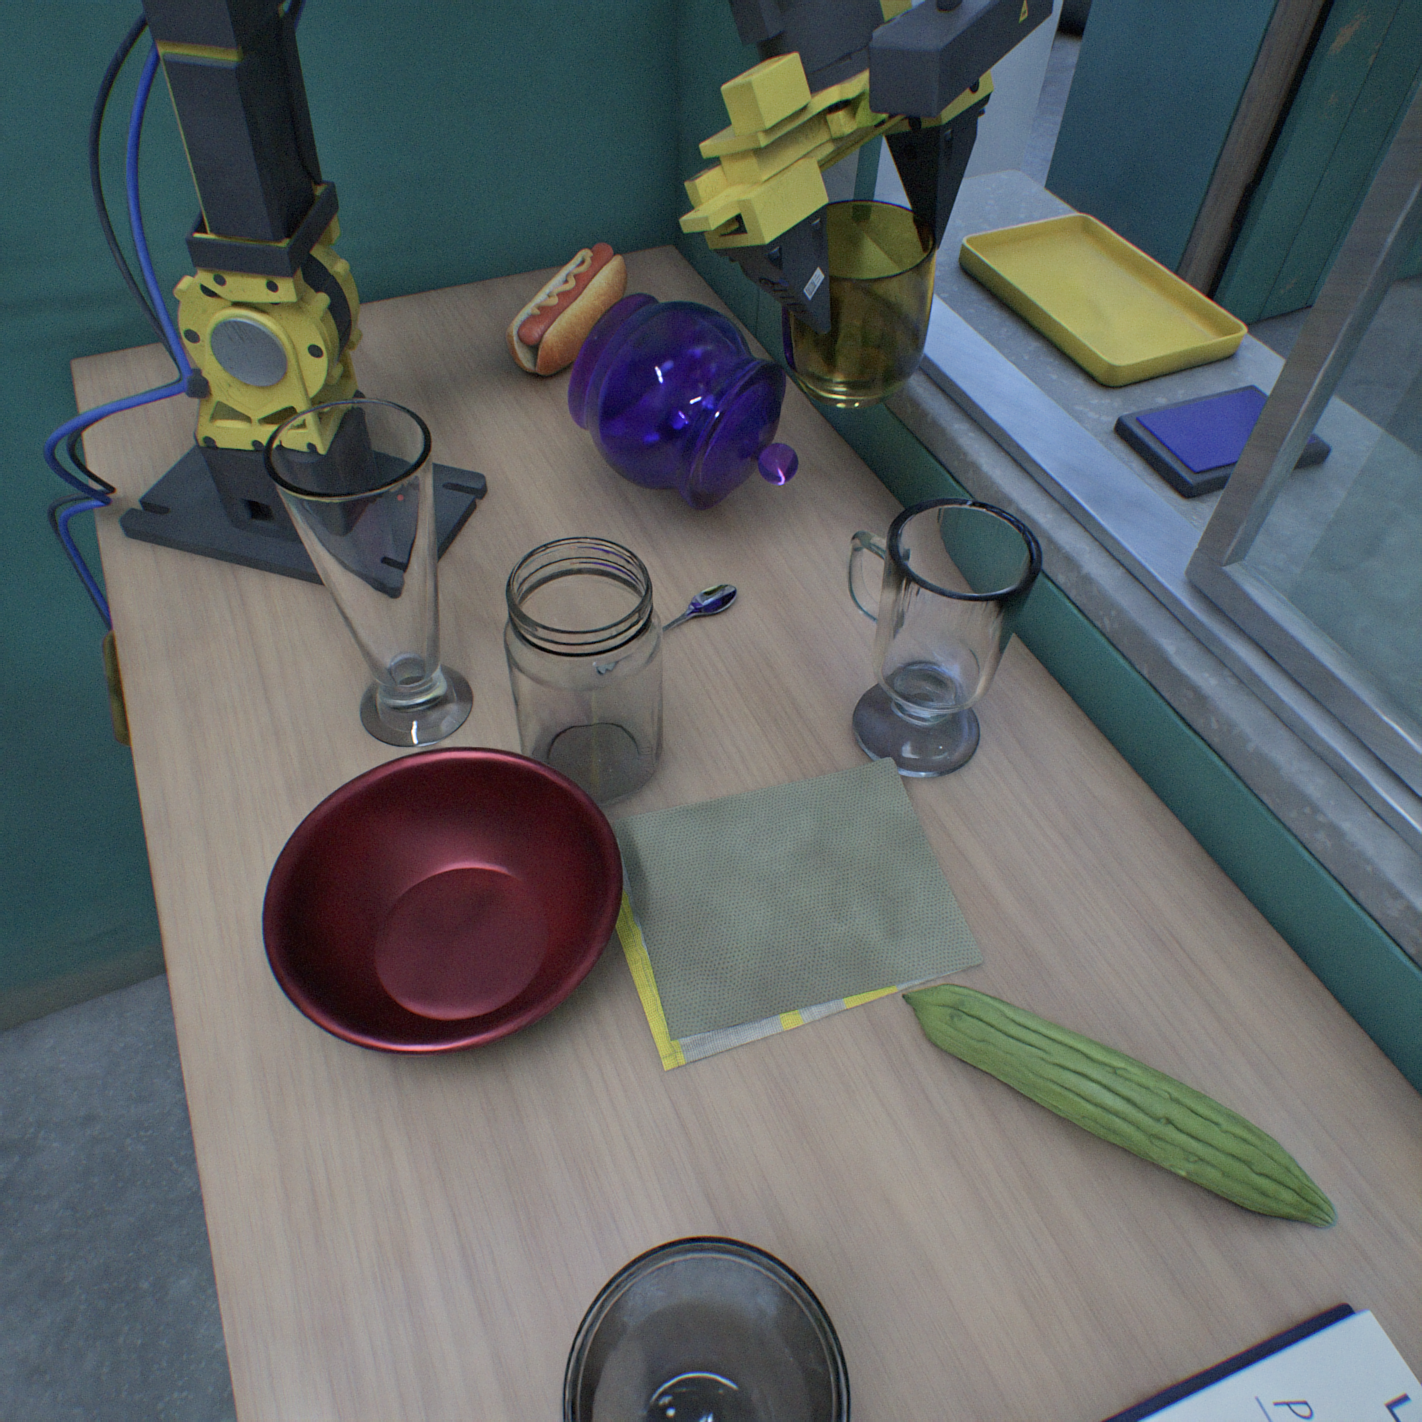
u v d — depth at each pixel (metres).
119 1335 1.187
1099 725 0.650
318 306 0.603
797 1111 0.493
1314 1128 0.496
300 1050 0.504
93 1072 1.372
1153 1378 0.430
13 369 0.850
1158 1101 0.462
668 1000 0.523
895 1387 0.425
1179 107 2.353
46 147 0.757
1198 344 0.737
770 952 0.542
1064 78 3.616
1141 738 0.619
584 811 0.531
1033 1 0.470
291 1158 0.473
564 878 0.552
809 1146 0.483
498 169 0.898
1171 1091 0.466
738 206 0.477
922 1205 0.469
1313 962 0.549
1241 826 0.567
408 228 0.901
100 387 0.836
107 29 0.726
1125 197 2.563
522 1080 0.498
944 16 0.432
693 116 0.898
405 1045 0.451
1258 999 0.536
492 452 0.799
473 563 0.721
